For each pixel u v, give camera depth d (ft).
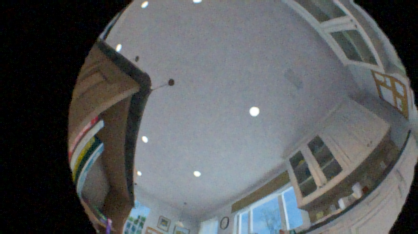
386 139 2.848
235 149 7.525
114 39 2.957
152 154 8.072
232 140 7.201
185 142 7.367
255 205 8.822
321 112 6.136
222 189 9.699
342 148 4.494
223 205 11.208
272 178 8.731
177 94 5.824
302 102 5.925
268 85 5.585
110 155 1.199
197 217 13.659
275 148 7.432
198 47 4.638
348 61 3.402
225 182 9.187
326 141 5.503
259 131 6.865
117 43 3.349
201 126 6.778
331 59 4.559
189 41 4.436
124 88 0.635
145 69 4.938
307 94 5.688
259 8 3.547
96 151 0.556
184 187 9.928
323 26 2.759
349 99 5.211
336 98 5.633
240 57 4.942
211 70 5.254
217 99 5.994
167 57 4.759
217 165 8.260
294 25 3.903
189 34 4.235
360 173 3.835
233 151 7.606
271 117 6.424
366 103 4.936
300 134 6.897
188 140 7.283
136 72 0.719
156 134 7.123
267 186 8.827
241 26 4.134
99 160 1.150
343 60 3.680
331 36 2.961
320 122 6.369
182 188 10.048
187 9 3.382
